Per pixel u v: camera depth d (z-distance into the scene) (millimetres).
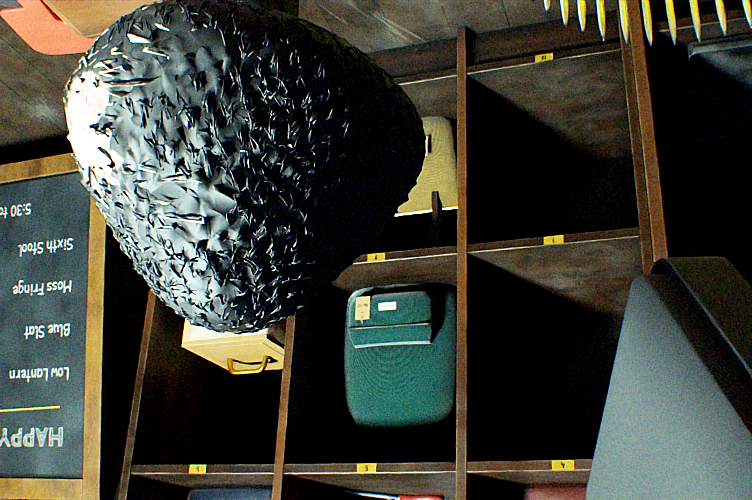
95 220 1811
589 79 1629
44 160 1891
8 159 2282
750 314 60
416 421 1548
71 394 1764
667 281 66
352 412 1607
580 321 1784
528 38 1652
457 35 1677
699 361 58
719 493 55
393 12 1654
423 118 1784
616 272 1533
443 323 1584
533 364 1783
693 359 59
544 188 1935
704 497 58
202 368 1828
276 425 1933
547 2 180
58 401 1773
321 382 1641
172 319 1732
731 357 57
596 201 1878
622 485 73
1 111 2055
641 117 1380
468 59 1674
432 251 1509
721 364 57
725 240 1756
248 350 1679
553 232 1884
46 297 1830
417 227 2009
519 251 1467
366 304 1597
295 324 1548
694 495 59
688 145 1771
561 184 1924
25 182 1907
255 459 1917
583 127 1789
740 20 1435
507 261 1510
